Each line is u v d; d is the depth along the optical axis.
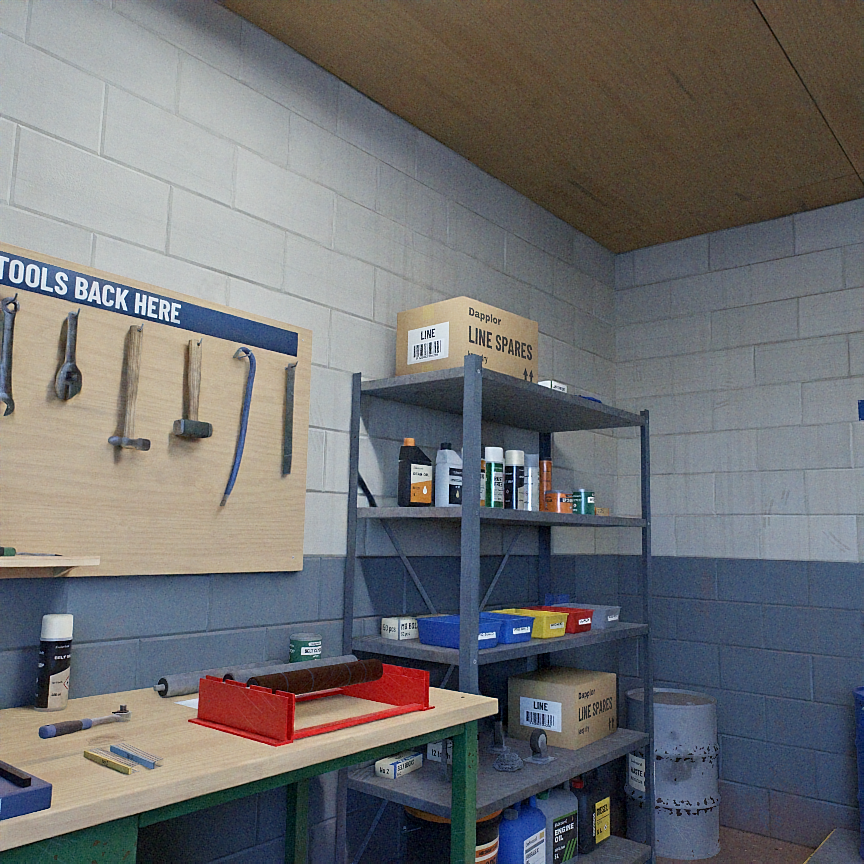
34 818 1.073
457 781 1.883
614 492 4.031
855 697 2.976
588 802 2.901
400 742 1.711
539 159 3.193
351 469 2.553
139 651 1.968
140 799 1.192
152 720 1.625
